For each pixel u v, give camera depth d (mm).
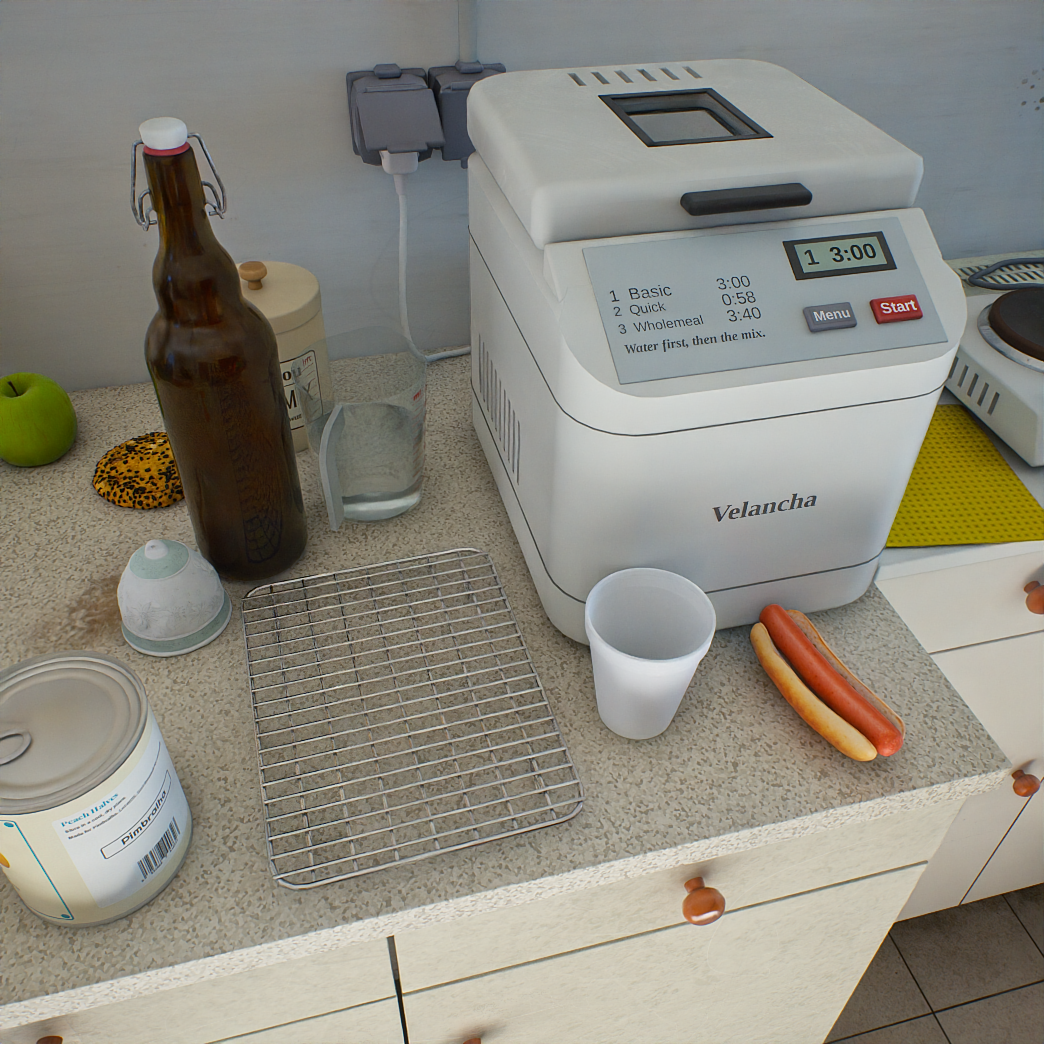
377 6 779
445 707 646
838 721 604
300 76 798
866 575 690
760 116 641
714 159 581
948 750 627
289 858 561
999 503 826
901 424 592
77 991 506
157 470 808
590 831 578
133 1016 571
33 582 728
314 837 571
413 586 732
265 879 551
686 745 626
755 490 598
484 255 703
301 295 788
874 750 592
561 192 547
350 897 544
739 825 583
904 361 561
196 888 546
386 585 709
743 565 642
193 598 663
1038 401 842
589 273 551
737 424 557
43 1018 515
